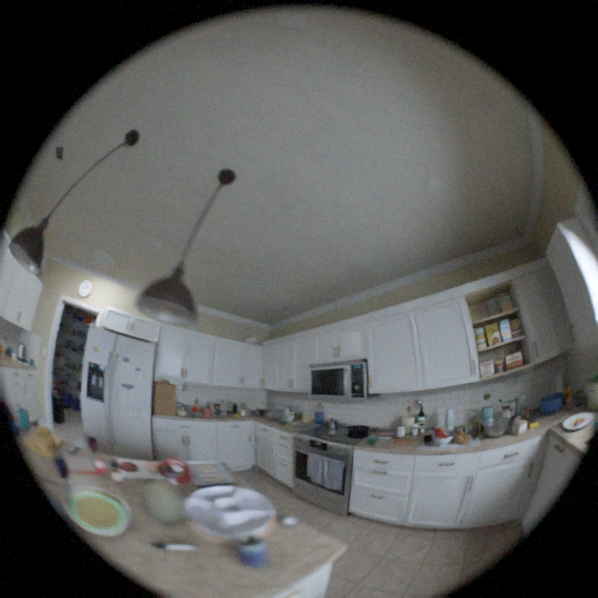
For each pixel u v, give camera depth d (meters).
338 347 2.068
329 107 0.483
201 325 2.802
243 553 0.156
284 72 0.279
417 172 0.769
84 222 0.717
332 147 0.724
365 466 1.154
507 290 0.975
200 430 1.810
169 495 0.267
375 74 0.238
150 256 1.513
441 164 0.648
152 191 0.820
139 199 0.836
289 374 2.580
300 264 1.844
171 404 1.683
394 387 1.502
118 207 0.806
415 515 0.646
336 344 2.136
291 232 1.418
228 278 2.074
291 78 0.317
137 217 0.989
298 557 0.195
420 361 1.394
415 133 0.519
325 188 1.011
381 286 2.172
